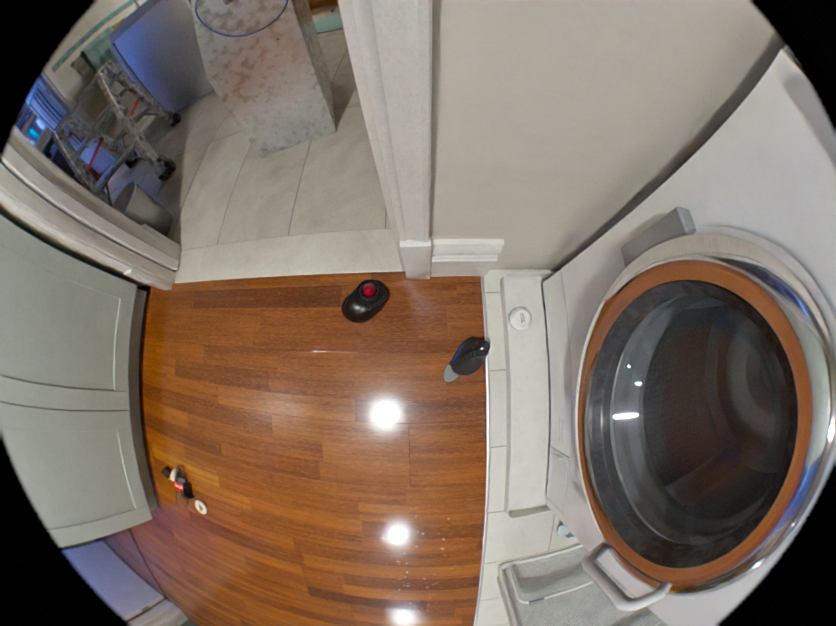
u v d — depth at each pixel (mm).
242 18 314
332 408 633
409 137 257
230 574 443
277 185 805
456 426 620
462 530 542
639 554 144
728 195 132
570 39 131
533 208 415
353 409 633
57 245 258
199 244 760
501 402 631
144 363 651
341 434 616
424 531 543
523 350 659
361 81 192
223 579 427
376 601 460
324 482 581
